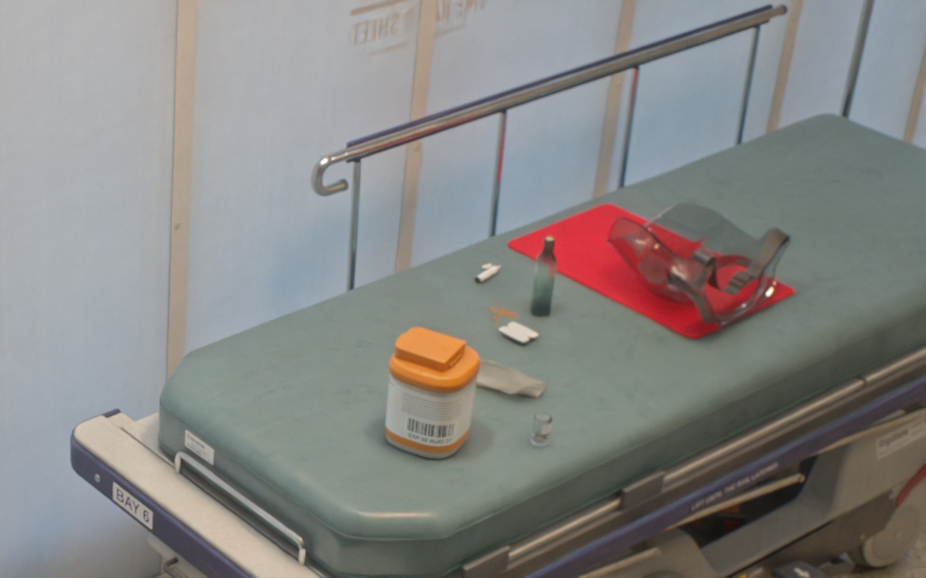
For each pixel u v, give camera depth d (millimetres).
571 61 4115
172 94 3497
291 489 3187
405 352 3183
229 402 3371
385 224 3989
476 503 3141
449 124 3781
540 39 4025
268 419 3326
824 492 3917
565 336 3561
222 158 3638
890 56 4832
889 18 4757
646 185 4080
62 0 3264
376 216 3963
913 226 3929
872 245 3861
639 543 3389
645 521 3303
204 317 3794
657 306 3647
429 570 3134
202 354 3505
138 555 3981
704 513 3420
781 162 4176
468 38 3894
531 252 3824
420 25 3793
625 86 4259
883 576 4183
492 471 3197
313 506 3150
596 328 3585
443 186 4045
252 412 3345
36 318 3539
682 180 4102
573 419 3330
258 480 3247
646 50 4058
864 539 4018
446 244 4133
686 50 4151
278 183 3757
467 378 3164
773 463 3472
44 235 3465
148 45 3415
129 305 3661
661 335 3566
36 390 3616
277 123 3685
